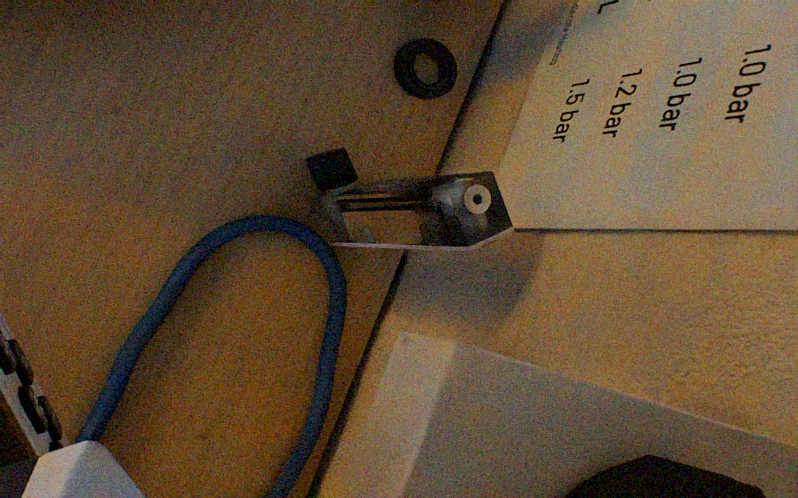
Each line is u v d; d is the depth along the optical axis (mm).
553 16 400
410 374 131
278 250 353
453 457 126
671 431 163
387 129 387
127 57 309
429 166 404
